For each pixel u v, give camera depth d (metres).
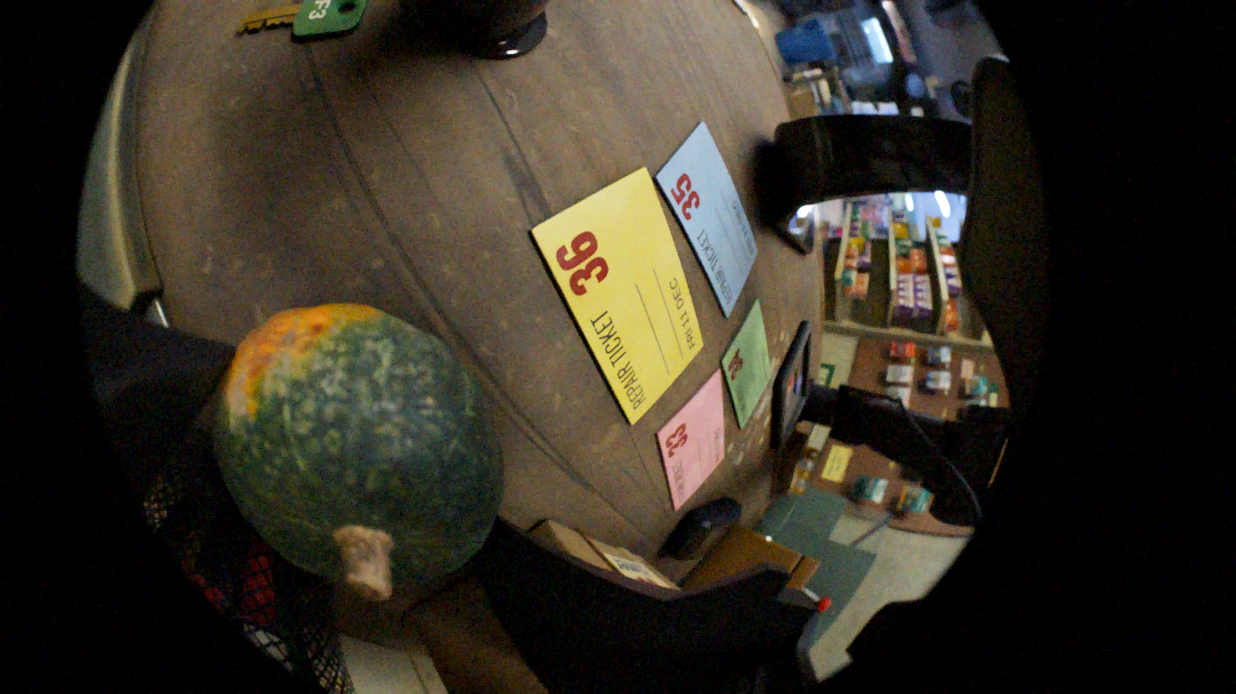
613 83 0.110
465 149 0.082
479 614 0.061
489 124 0.085
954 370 0.424
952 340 0.496
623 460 0.125
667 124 0.128
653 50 0.123
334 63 0.058
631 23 0.115
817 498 0.333
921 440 0.078
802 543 0.270
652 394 0.128
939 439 0.062
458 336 0.084
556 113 0.097
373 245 0.071
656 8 0.126
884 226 4.529
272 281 0.055
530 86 0.091
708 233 0.143
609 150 0.110
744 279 0.169
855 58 3.679
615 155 0.112
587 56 0.103
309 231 0.061
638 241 0.117
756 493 0.285
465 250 0.084
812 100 2.013
